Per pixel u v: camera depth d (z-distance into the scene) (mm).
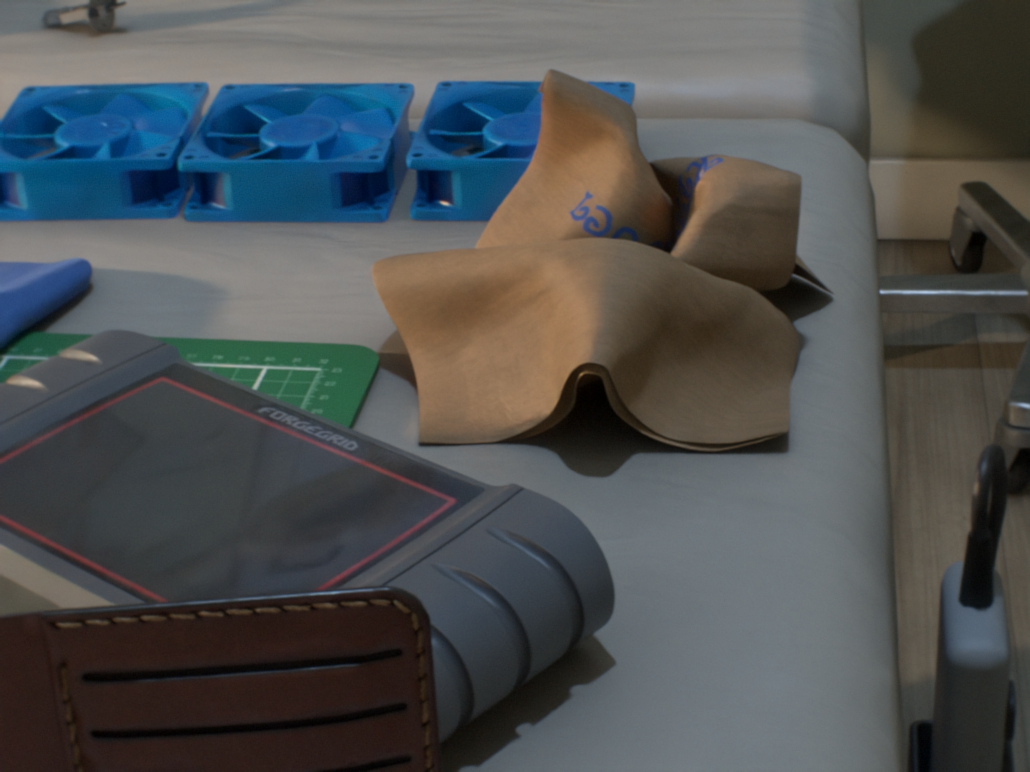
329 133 1009
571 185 886
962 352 2311
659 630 719
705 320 821
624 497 787
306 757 489
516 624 668
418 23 1191
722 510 777
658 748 668
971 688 764
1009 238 2290
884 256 2504
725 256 843
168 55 1169
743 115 1113
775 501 781
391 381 864
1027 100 2461
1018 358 2295
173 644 478
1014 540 2013
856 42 1189
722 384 832
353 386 854
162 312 921
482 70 1138
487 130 1003
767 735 671
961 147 2493
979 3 2418
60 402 772
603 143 873
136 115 1038
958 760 779
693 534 765
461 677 653
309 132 1011
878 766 678
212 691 481
